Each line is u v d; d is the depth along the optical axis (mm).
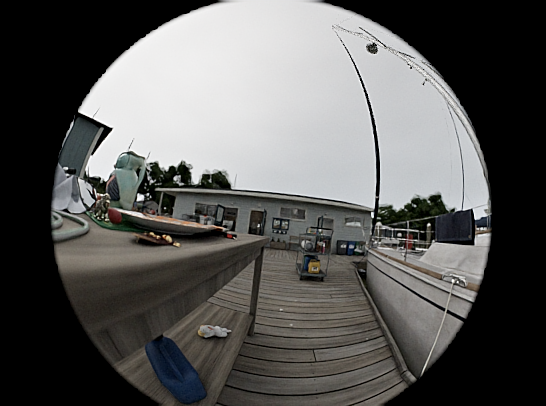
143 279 54
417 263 1017
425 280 565
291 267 3412
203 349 366
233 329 600
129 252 61
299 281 2326
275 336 810
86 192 92
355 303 1331
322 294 1731
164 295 71
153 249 92
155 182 28384
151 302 56
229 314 758
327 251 8321
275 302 1445
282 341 740
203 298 194
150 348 134
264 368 443
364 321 882
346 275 2749
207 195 8530
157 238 130
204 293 199
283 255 5301
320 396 181
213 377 212
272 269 3030
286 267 3362
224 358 348
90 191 105
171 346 193
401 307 815
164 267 77
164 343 185
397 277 1152
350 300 1444
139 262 56
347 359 443
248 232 8064
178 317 119
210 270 154
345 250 6691
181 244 151
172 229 182
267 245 7746
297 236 7525
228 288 1644
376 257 2191
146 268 59
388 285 1343
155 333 70
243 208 8165
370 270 2476
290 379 349
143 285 53
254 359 519
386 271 1541
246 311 1154
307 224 7715
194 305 163
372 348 464
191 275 113
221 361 323
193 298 164
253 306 816
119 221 106
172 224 167
